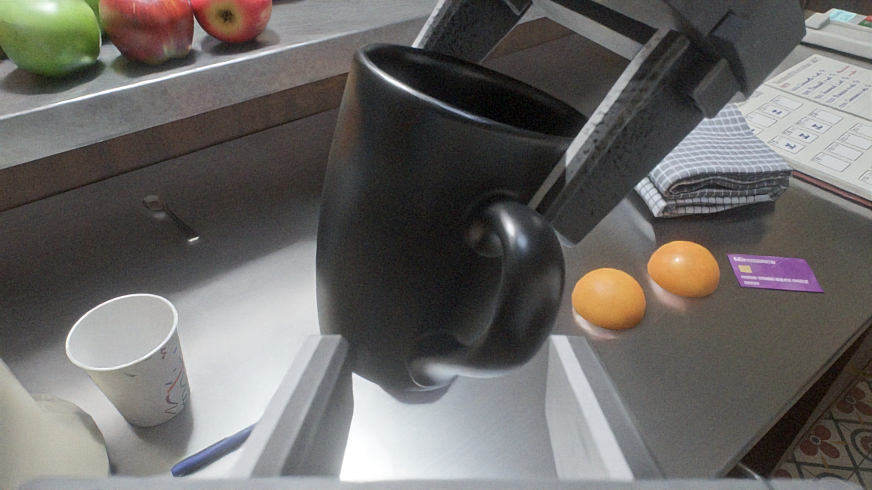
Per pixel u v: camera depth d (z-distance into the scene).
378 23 0.639
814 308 0.601
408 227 0.168
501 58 1.089
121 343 0.491
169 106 0.539
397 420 0.491
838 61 1.059
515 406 0.504
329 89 0.906
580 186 0.159
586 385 0.105
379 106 0.162
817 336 0.571
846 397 1.597
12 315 0.576
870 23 1.157
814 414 1.119
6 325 0.566
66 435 0.417
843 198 0.754
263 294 0.604
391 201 0.167
